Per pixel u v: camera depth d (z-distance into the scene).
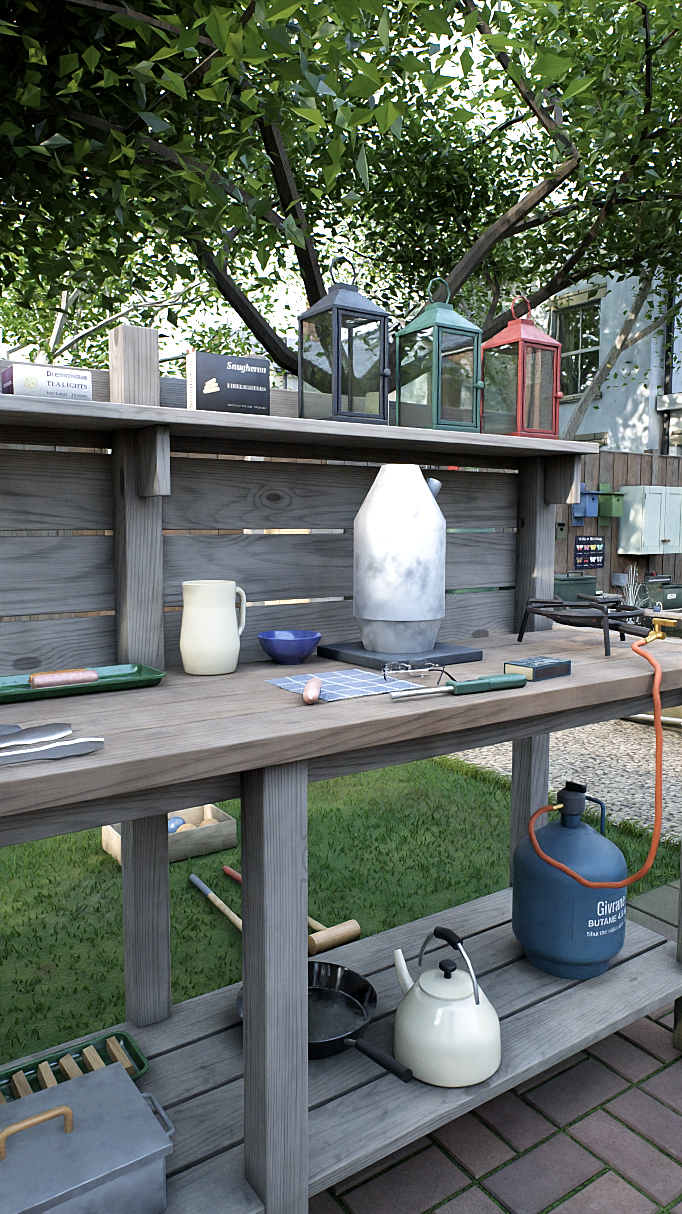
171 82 3.383
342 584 1.836
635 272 9.341
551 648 1.812
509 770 3.862
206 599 1.471
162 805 1.093
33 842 2.996
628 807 3.365
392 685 1.396
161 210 5.965
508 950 1.852
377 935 1.918
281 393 1.711
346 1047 1.491
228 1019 1.594
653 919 2.411
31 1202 1.041
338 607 1.835
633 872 2.747
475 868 2.775
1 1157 1.109
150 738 1.057
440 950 1.852
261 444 1.694
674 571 8.248
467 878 2.699
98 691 1.333
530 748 2.130
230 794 1.150
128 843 1.553
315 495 1.778
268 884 1.114
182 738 1.058
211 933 2.337
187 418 1.393
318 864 2.807
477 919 1.996
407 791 3.566
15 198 5.250
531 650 1.784
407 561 1.570
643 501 7.446
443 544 1.621
